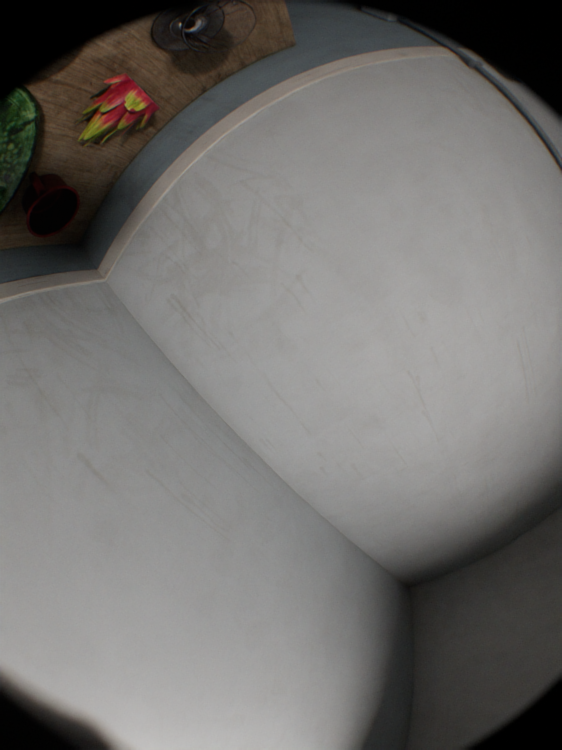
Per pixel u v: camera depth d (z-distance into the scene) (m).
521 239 0.162
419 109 0.102
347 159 0.194
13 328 0.159
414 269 0.252
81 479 0.179
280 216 0.256
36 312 0.196
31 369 0.173
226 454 0.384
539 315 0.205
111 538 0.171
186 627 0.159
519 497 0.377
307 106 0.149
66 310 0.244
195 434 0.353
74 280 0.267
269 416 0.404
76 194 0.157
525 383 0.265
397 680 0.256
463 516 0.438
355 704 0.155
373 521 0.488
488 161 0.112
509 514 0.411
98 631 0.093
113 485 0.207
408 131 0.139
